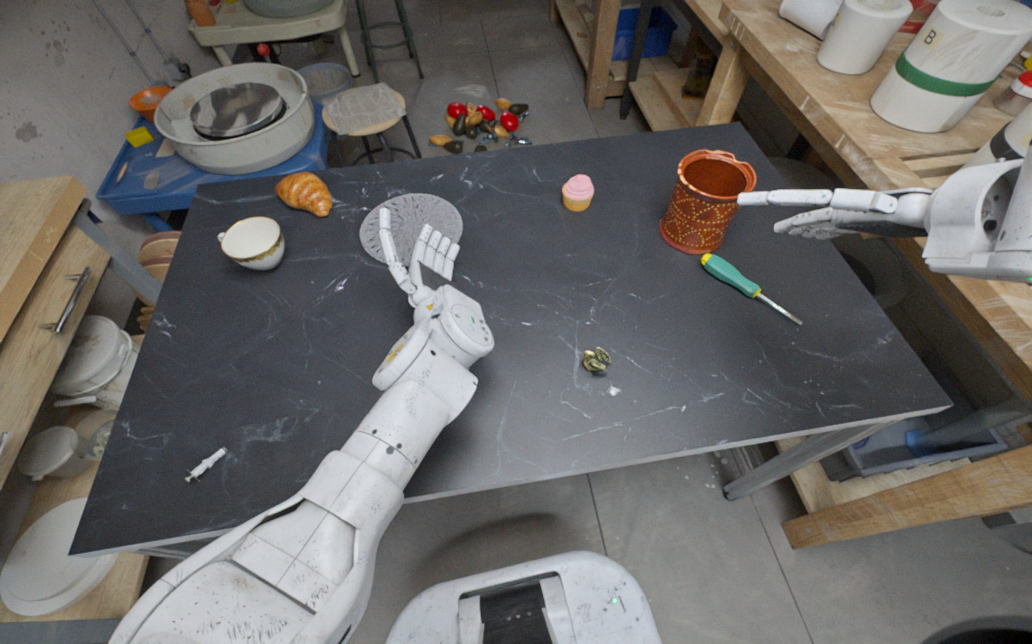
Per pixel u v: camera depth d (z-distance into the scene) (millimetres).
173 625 291
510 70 2589
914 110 790
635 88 2096
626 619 804
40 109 1334
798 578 1160
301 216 885
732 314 738
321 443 629
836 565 1175
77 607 982
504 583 888
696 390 664
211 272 809
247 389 678
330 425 644
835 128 842
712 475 1308
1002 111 842
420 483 596
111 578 1012
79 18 1522
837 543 1203
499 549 1210
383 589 1163
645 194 903
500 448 621
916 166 763
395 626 808
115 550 571
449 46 2760
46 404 1234
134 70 1753
